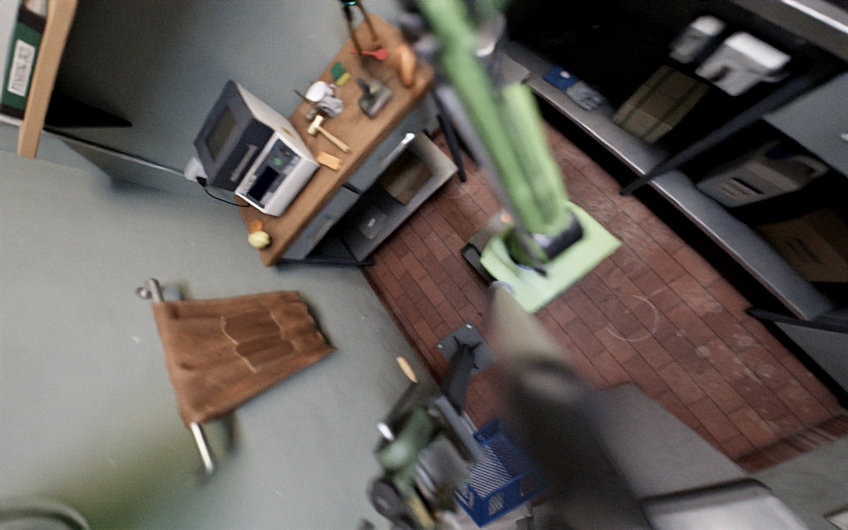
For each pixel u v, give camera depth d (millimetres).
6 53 383
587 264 622
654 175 873
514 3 1022
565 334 1207
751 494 490
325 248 1464
